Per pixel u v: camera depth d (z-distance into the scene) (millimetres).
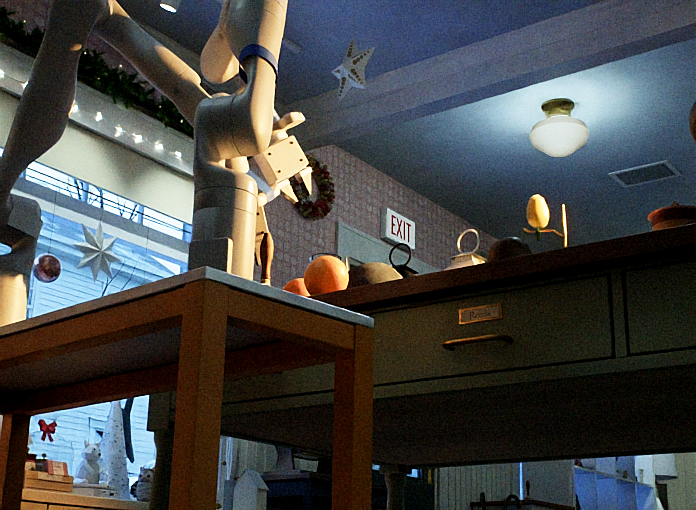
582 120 5400
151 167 4560
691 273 1353
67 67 1837
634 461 7631
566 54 4435
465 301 1553
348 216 5752
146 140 4518
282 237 5230
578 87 5052
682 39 4233
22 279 1866
